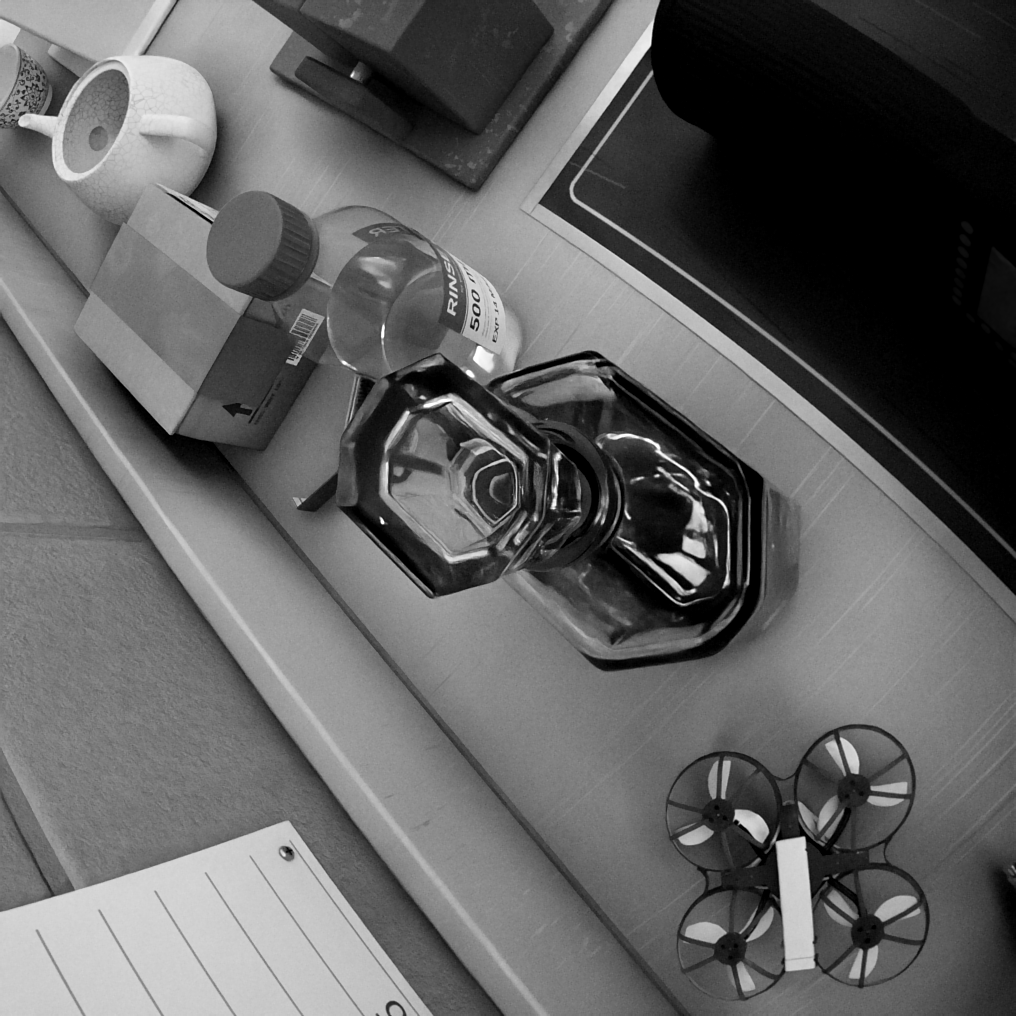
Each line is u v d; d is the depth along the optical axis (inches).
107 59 19.85
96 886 9.59
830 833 10.03
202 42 22.34
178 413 17.03
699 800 12.52
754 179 12.44
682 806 11.48
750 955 11.45
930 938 9.42
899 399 10.78
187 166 20.19
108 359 18.75
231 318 16.21
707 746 12.55
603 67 14.37
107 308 18.94
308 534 18.55
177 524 16.52
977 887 9.06
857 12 10.89
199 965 9.41
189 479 18.51
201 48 22.34
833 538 11.45
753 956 11.41
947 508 10.18
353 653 16.39
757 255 12.43
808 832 10.31
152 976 8.90
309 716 13.84
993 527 9.64
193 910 10.13
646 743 13.28
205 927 9.99
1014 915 8.28
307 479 18.68
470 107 14.98
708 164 13.00
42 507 16.39
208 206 21.51
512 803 14.81
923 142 7.43
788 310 12.07
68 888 9.73
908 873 9.91
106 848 10.49
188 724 13.64
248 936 10.24
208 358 16.56
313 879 11.85
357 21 13.37
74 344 21.01
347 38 14.06
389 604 17.04
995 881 8.87
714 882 12.12
